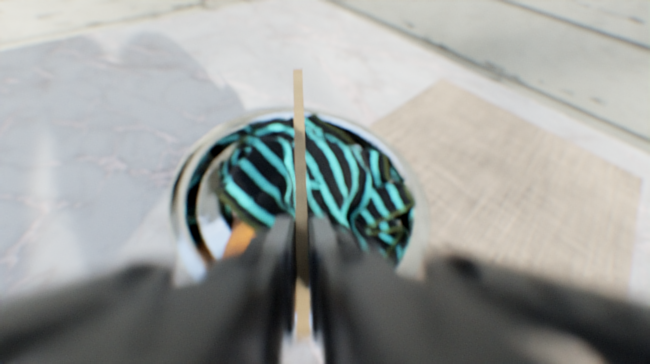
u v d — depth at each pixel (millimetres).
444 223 321
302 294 82
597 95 567
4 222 265
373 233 298
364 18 848
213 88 448
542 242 319
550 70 600
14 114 360
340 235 80
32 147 328
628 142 570
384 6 785
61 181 302
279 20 661
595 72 553
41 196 288
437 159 393
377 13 810
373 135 380
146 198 300
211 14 639
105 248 260
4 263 241
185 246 247
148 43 520
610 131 581
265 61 524
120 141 350
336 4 892
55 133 347
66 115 370
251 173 238
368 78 525
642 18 479
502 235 319
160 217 287
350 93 484
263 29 617
